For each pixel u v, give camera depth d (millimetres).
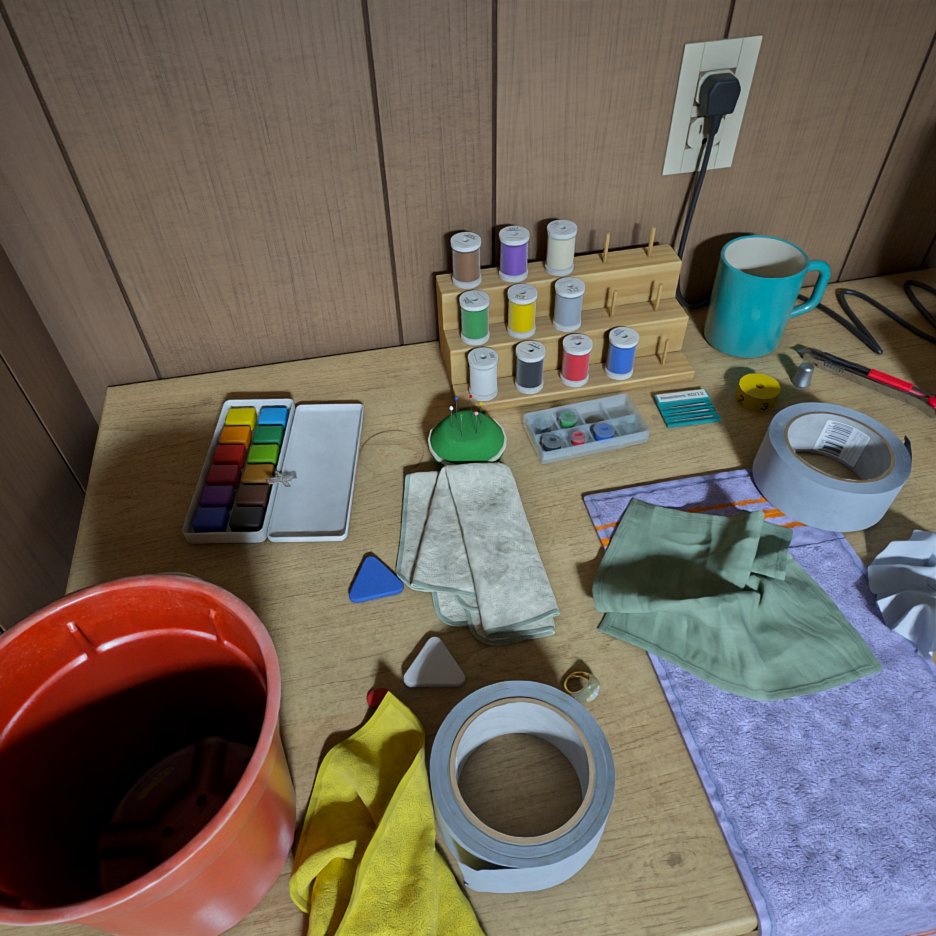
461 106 644
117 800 478
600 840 459
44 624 396
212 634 425
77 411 757
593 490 654
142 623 425
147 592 409
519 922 431
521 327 713
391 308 775
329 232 702
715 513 627
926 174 789
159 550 622
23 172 615
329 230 701
